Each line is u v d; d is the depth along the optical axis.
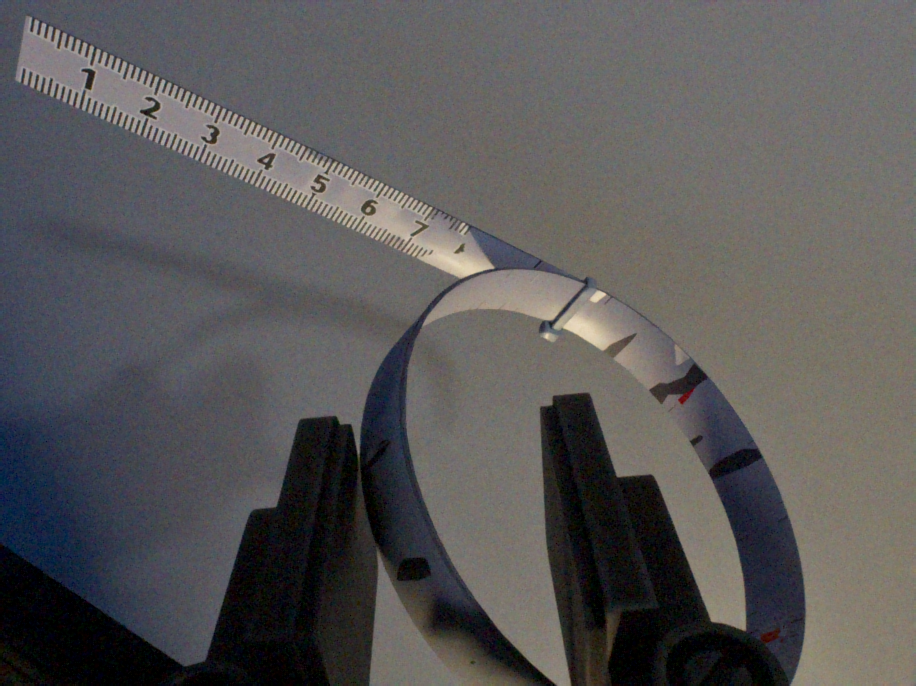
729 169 0.192
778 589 0.135
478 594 0.317
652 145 0.198
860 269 0.187
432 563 0.098
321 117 0.247
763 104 0.181
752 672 0.072
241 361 0.325
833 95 0.173
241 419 0.344
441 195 0.238
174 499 0.408
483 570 0.309
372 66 0.229
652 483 0.101
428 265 0.252
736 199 0.194
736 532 0.149
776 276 0.198
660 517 0.095
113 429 0.406
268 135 0.128
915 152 0.170
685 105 0.190
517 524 0.287
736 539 0.148
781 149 0.184
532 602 0.303
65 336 0.387
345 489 0.101
